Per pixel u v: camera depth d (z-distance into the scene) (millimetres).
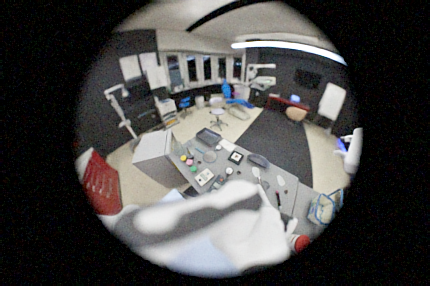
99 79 689
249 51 2493
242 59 3122
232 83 3601
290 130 2239
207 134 854
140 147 737
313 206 213
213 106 3828
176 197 511
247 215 95
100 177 538
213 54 3040
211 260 177
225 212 79
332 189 611
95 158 595
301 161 1327
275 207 313
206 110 3477
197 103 3493
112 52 638
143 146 751
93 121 851
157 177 834
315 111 2129
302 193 335
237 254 53
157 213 56
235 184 146
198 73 3210
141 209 52
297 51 1510
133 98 1368
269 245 51
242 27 1439
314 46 981
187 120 2856
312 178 967
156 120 2401
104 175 627
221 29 1645
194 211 73
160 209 63
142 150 705
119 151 1626
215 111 2160
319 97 1796
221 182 454
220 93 4244
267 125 2487
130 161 1431
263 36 1734
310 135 1974
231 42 2483
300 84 2117
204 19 799
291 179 422
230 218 80
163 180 917
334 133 1600
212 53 2924
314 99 1984
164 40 1386
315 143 1666
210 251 226
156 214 54
